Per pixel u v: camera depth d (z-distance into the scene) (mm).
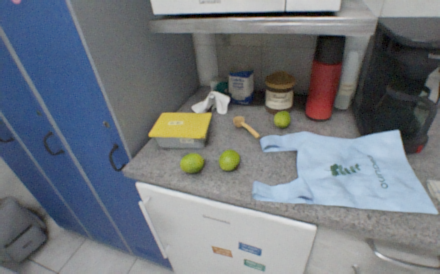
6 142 983
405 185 581
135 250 1288
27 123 882
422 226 498
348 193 575
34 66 673
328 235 630
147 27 756
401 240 497
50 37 586
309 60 929
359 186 588
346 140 728
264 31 561
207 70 1111
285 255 685
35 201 1633
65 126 800
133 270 1337
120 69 673
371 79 755
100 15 584
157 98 862
